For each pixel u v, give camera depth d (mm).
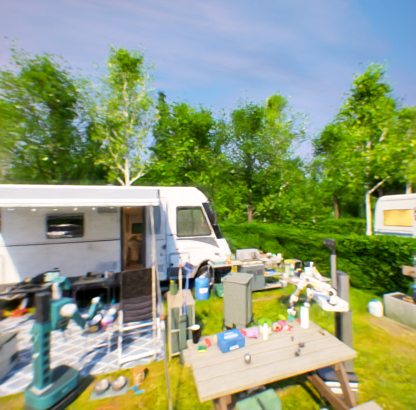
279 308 4634
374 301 4232
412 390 2448
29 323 4247
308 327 2383
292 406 2274
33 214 4695
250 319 3857
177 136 16657
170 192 5587
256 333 2175
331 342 2099
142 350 3295
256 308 4631
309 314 4320
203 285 5173
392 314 4023
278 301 4986
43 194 3444
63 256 4842
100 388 2582
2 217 4533
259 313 4402
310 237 7120
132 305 3144
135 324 4099
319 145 17852
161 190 5520
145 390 2543
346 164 16971
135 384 2631
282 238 8856
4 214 4544
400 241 4486
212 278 5692
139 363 3006
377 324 3882
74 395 2410
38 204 2655
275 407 1339
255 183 14392
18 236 4606
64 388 2302
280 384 2571
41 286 4174
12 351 2953
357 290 5353
